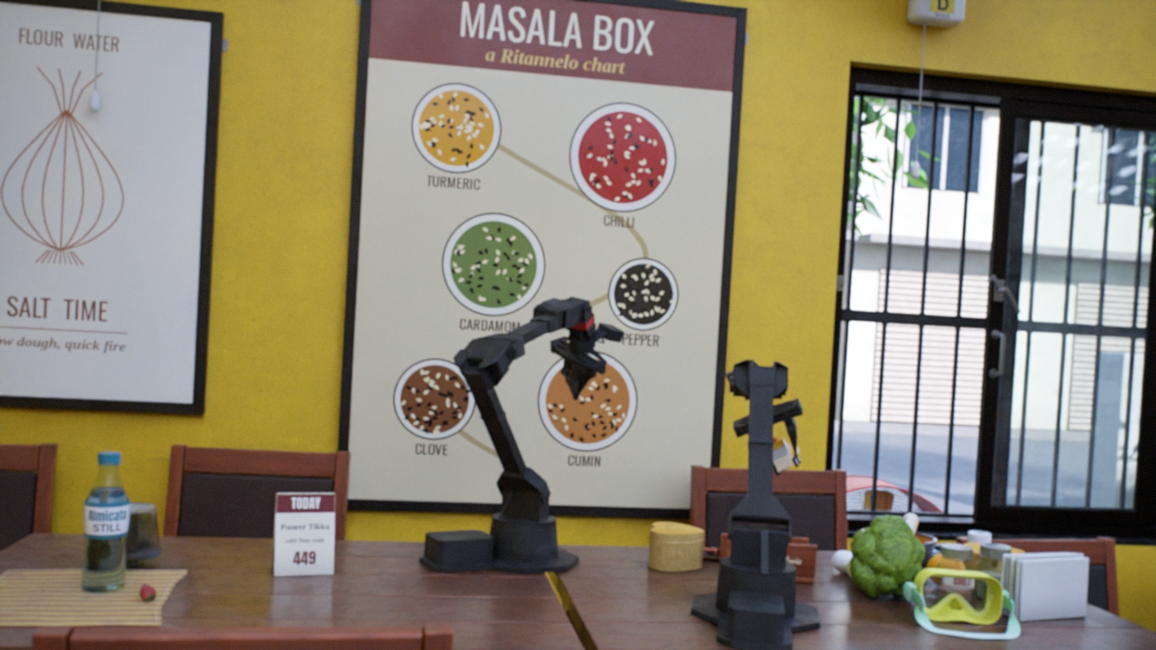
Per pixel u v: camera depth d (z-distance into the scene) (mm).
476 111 2552
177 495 2392
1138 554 2892
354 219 2512
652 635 1514
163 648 1034
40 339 2414
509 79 2562
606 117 2602
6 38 2382
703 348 2659
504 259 2574
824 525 2608
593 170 2601
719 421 2668
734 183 2655
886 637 1572
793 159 2702
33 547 1835
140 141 2434
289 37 2498
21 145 2394
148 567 1741
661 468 2652
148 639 1030
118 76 2422
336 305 2535
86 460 2457
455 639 1442
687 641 1494
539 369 2596
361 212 2517
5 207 2393
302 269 2520
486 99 2554
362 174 2512
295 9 2498
